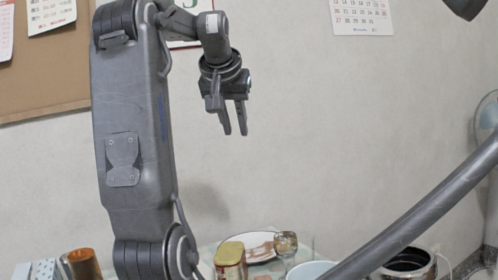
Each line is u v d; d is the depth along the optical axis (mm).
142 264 301
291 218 1076
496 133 267
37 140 756
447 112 1392
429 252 1078
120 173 300
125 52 301
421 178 1340
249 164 1000
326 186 1122
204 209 955
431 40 1315
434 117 1349
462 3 268
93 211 828
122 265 305
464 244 1590
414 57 1268
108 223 846
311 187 1097
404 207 1307
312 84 1067
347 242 1188
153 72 306
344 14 1098
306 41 1047
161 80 317
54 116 770
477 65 1506
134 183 294
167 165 319
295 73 1039
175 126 903
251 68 979
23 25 702
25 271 665
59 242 792
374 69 1174
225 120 652
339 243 1172
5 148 720
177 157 912
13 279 622
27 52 715
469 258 1643
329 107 1101
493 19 1443
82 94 786
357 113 1153
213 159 954
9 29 686
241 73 565
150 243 307
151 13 309
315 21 1056
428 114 1328
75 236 810
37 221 765
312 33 1054
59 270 747
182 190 924
